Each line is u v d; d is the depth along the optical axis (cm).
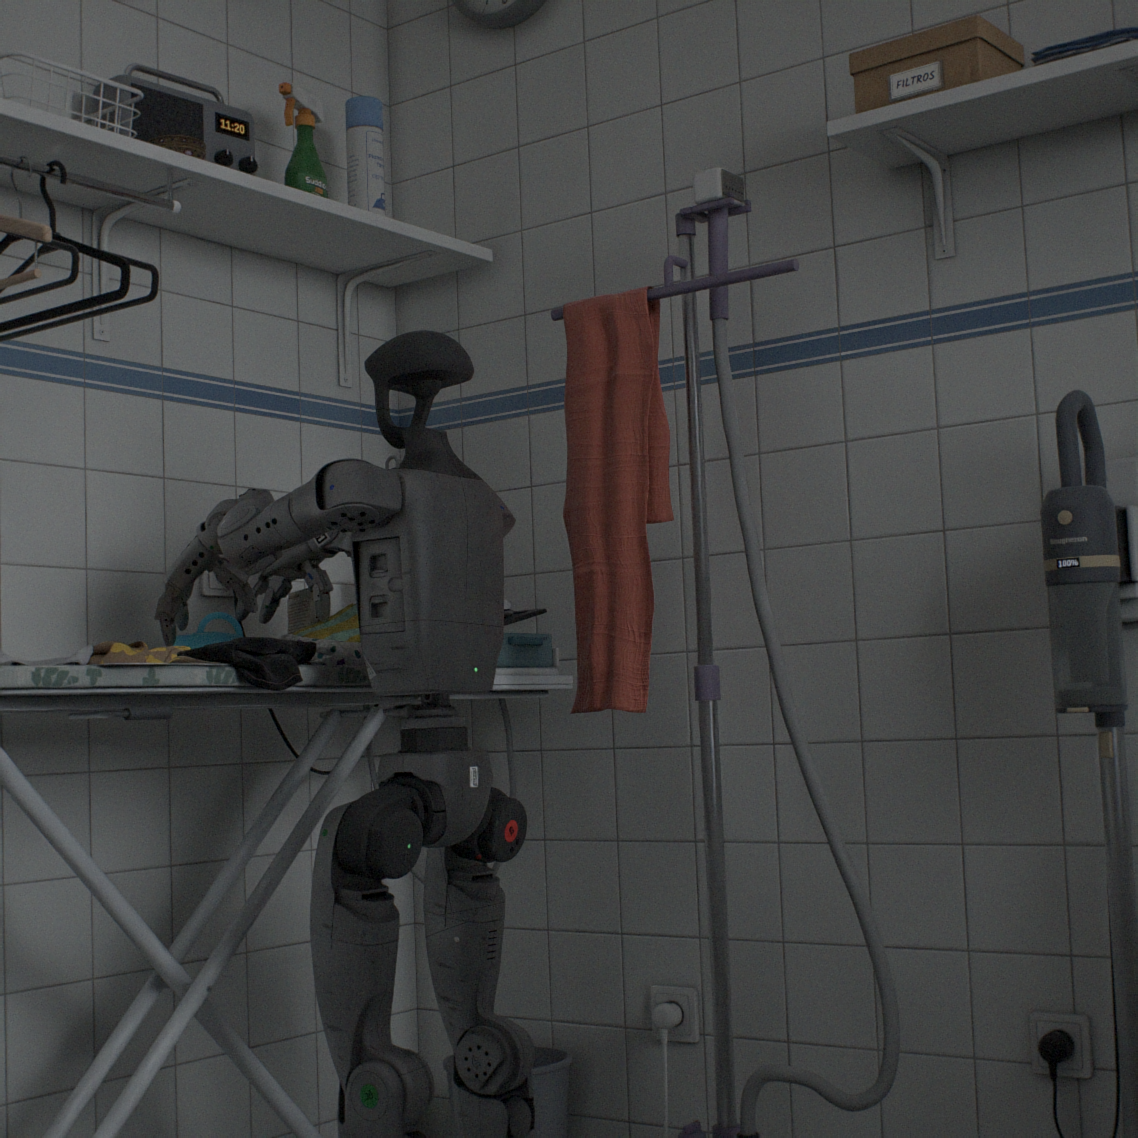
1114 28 234.6
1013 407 240.8
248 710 275.7
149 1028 254.2
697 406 251.9
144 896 255.6
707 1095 265.0
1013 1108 235.4
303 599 265.3
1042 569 237.0
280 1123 273.3
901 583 249.8
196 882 263.9
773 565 262.8
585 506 254.1
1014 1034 235.9
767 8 268.4
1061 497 217.0
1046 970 233.7
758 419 265.7
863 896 232.9
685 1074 267.6
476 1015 228.6
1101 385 233.3
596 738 281.1
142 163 238.5
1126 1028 218.2
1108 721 221.1
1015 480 240.0
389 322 311.5
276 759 279.7
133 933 222.3
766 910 260.4
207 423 274.0
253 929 272.4
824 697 256.4
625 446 250.5
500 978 290.6
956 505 245.2
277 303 288.9
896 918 247.5
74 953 244.6
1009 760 238.5
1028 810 236.4
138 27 269.3
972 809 241.4
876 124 233.9
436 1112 297.6
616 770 278.4
